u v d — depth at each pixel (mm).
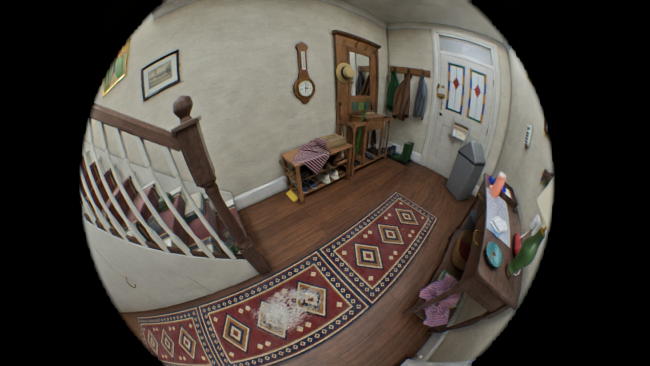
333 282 986
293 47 1129
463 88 1117
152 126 293
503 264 168
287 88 1362
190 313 593
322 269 1084
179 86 715
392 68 1923
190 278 647
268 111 1379
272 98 1331
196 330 481
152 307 386
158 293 455
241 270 906
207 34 585
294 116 1576
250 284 961
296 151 1701
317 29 1108
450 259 781
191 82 775
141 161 709
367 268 1052
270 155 1634
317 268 1093
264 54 1029
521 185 318
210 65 801
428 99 1716
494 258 214
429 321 443
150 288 398
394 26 1332
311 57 1296
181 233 793
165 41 328
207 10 383
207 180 517
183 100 328
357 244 1252
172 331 335
